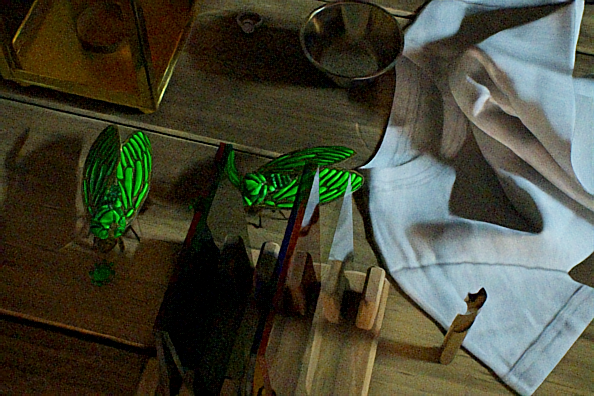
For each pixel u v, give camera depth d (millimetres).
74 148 530
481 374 458
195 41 581
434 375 457
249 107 551
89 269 485
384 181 518
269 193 491
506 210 512
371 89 563
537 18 572
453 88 541
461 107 535
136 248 493
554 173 512
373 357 448
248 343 448
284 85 562
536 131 512
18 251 489
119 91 522
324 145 537
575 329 471
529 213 492
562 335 469
